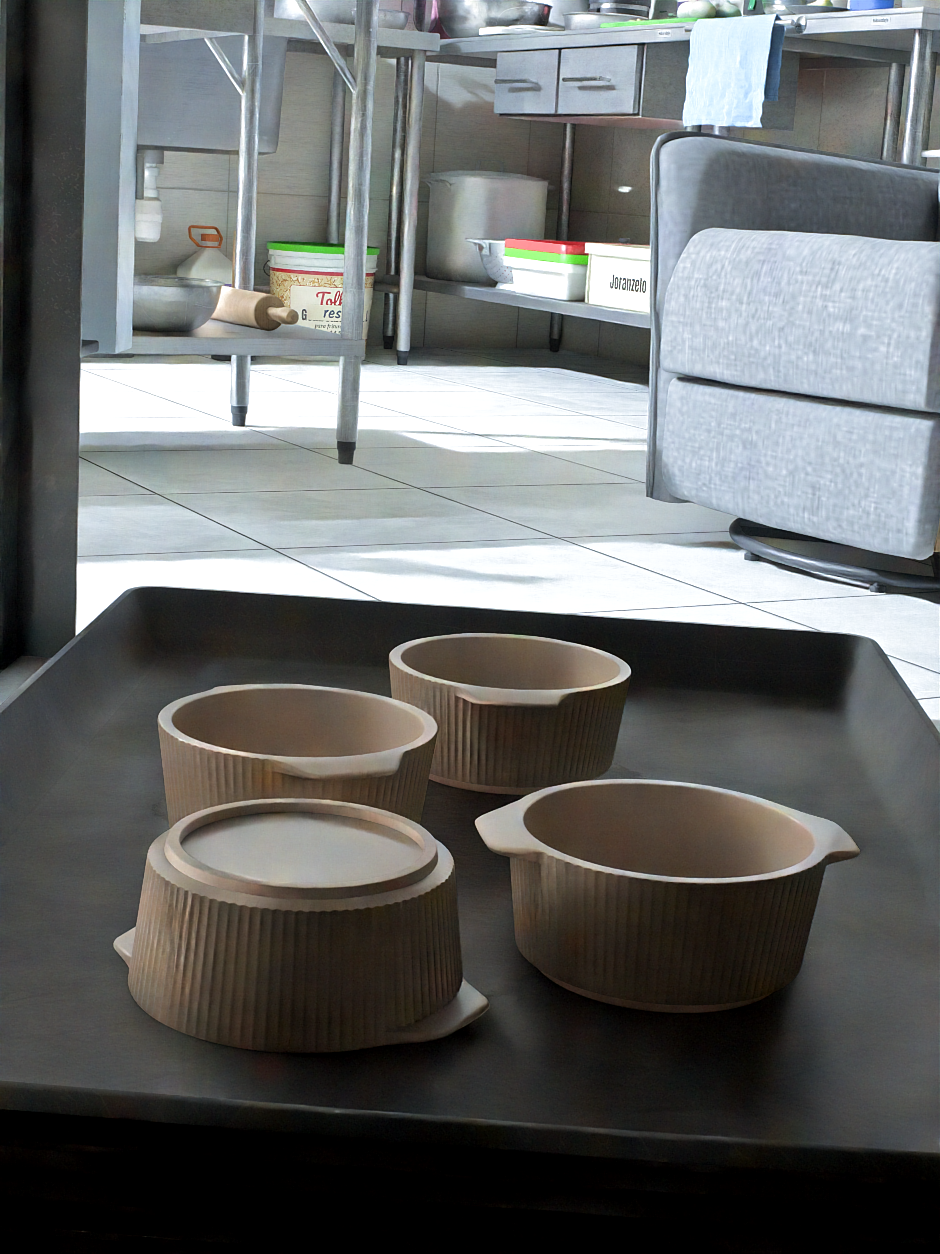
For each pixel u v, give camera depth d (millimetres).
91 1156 488
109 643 989
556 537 2856
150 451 3466
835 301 2512
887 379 2446
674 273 2776
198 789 730
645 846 712
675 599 2469
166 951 600
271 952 583
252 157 3754
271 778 714
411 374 5121
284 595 1072
